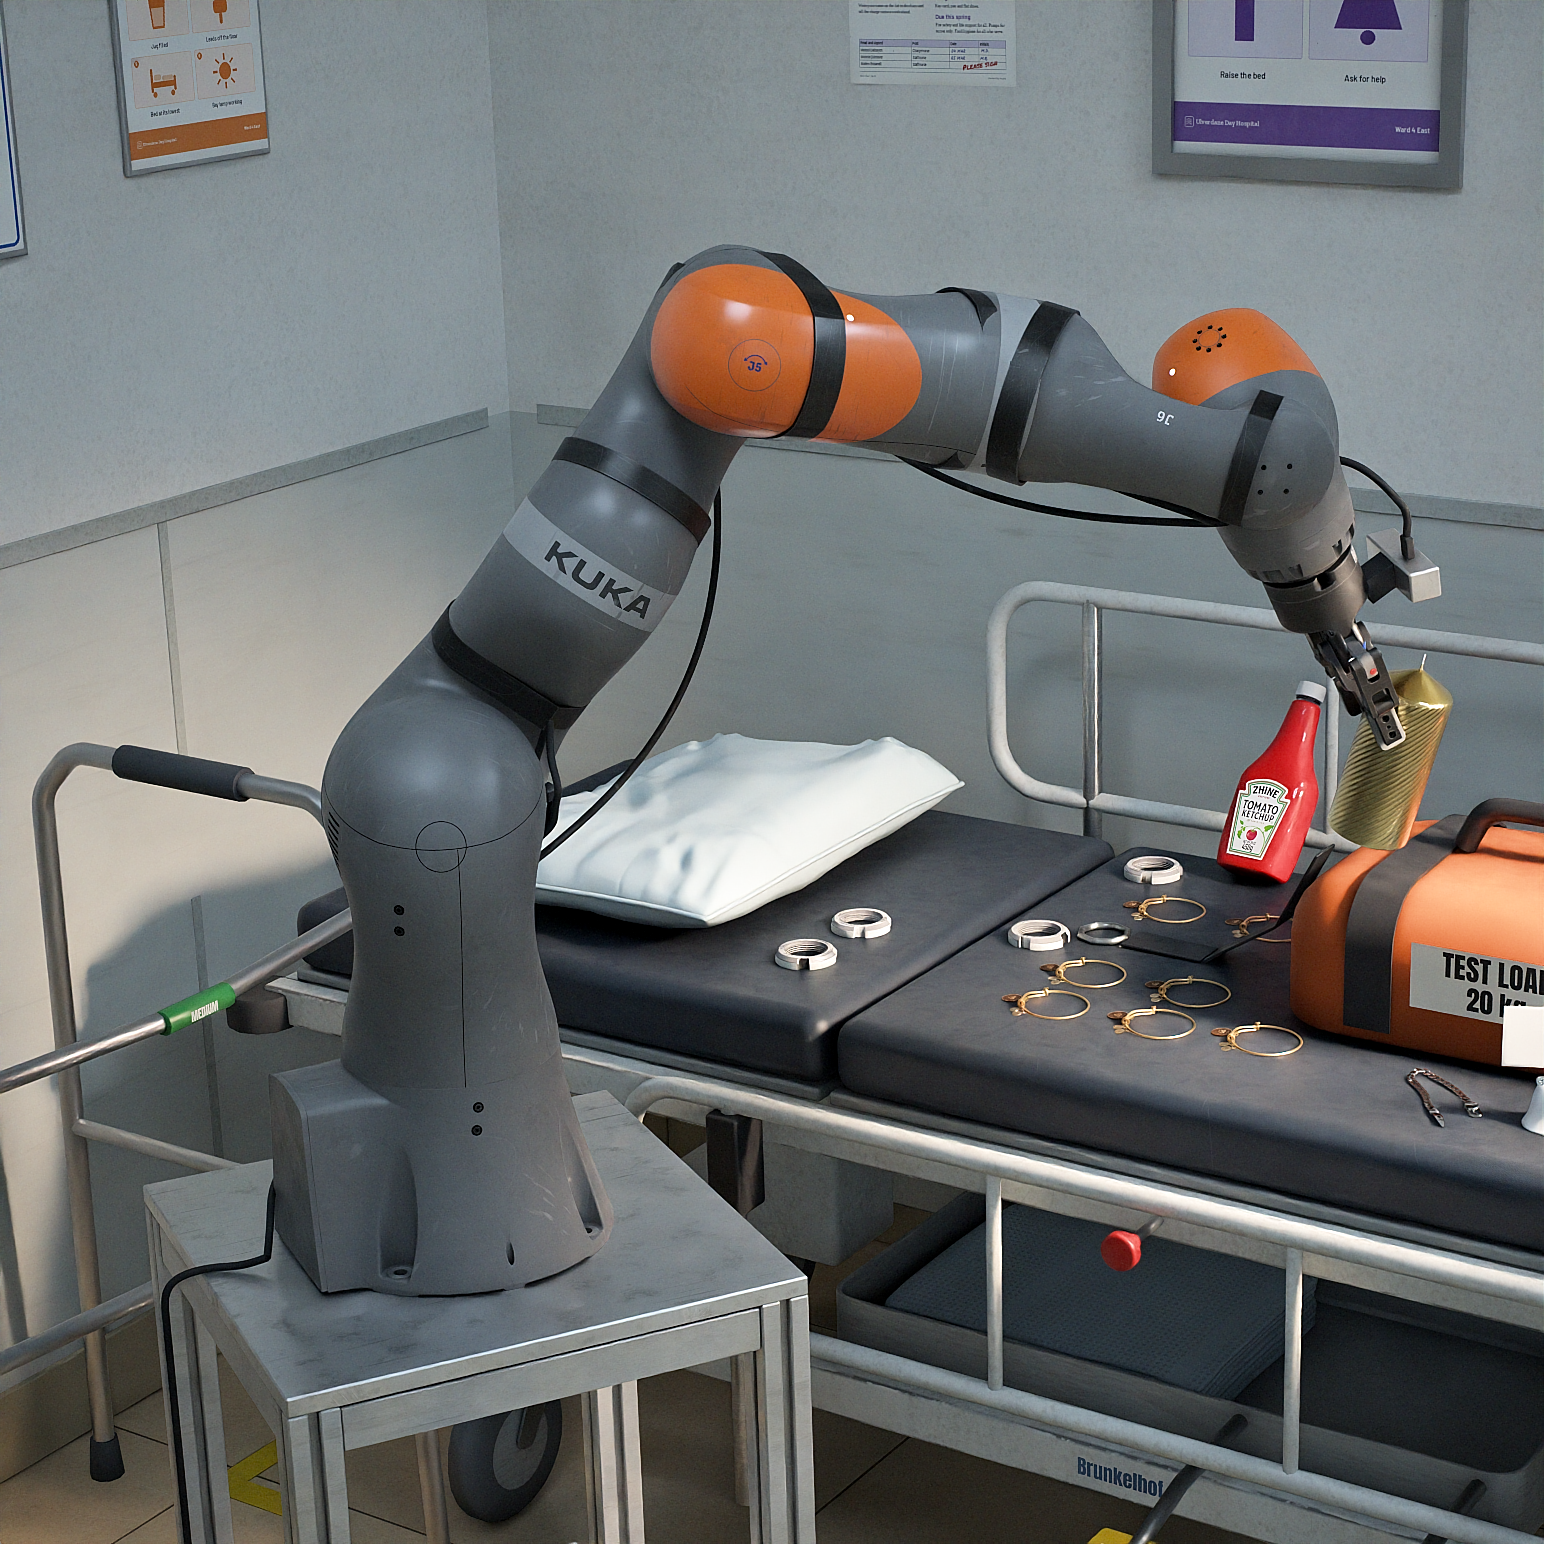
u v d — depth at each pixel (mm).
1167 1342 3129
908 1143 2878
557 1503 3417
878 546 3720
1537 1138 2677
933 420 2360
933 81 3515
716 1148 2993
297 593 3695
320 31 3594
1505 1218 2632
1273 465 2375
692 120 3706
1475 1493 2812
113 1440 3485
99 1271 3581
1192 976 3034
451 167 3815
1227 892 3272
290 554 3676
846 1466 3472
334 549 3738
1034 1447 3041
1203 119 3344
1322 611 2506
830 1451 3504
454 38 3786
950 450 2389
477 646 2429
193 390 3507
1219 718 3530
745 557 3831
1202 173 3355
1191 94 3344
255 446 3602
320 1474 2351
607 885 3169
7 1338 3476
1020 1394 2893
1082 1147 2864
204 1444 2726
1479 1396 3126
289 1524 2371
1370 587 2535
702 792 3321
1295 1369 2718
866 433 2348
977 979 3063
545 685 2439
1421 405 3300
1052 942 3129
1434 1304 2663
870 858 3407
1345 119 3257
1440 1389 3142
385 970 2409
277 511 3647
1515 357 3230
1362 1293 3300
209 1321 2524
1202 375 2413
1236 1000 2991
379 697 2459
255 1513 3417
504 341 3945
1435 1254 2668
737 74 3655
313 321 3652
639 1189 2637
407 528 3842
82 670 3428
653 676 3958
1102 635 3585
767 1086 3040
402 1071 2447
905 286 3606
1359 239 3289
